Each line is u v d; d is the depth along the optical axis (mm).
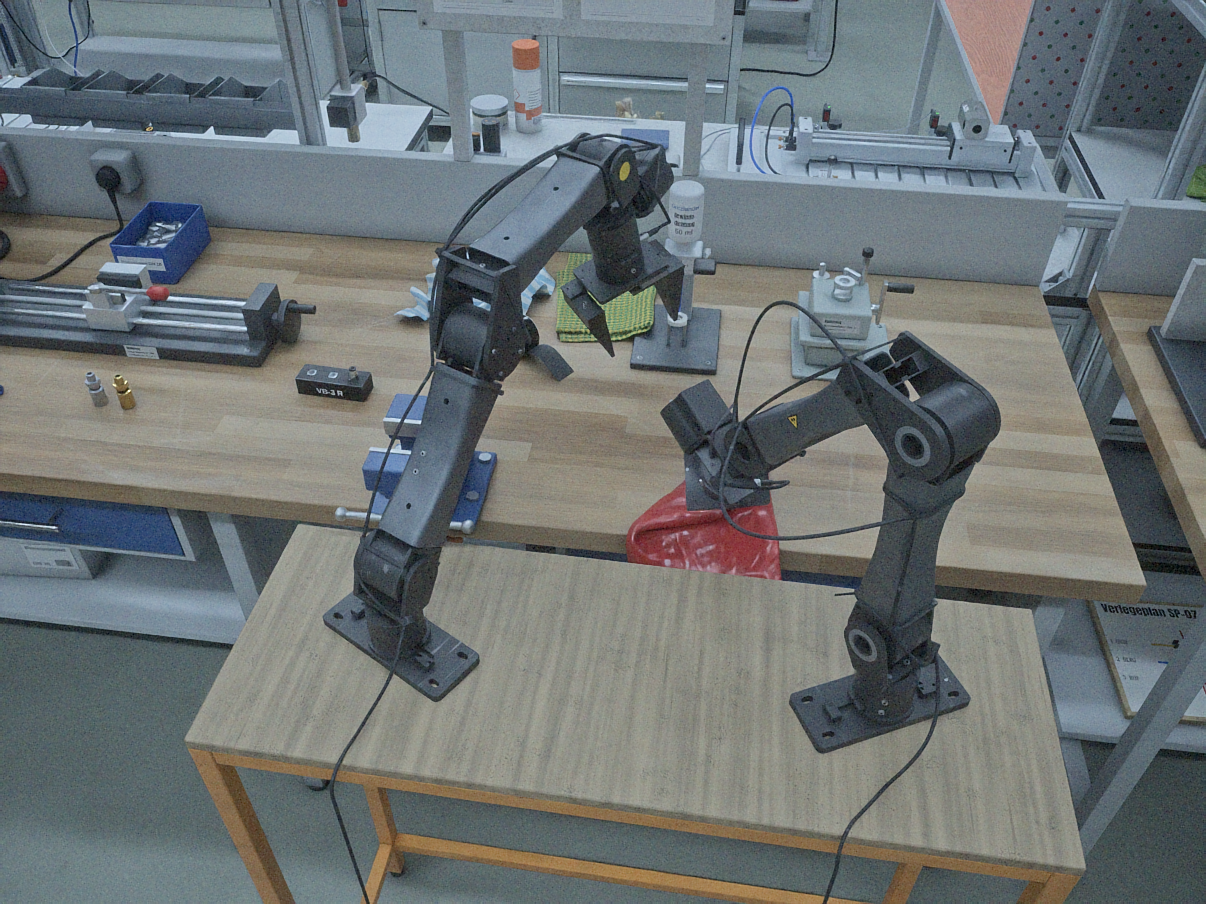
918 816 1006
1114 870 1929
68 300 1679
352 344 1666
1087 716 1928
